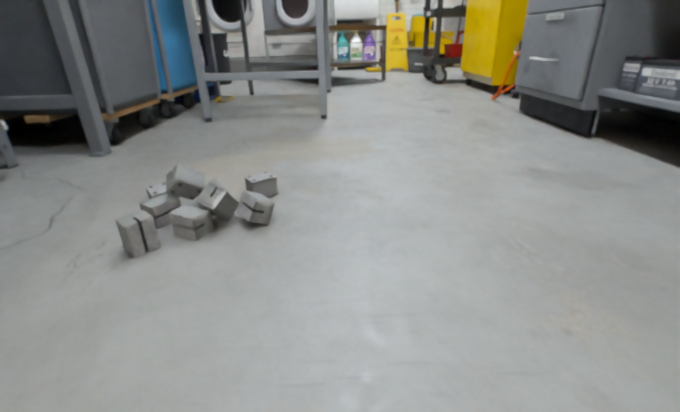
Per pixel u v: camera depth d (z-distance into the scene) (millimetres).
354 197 842
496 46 2116
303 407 363
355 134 1399
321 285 543
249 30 3878
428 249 627
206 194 695
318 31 1539
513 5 2029
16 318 494
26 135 1535
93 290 546
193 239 677
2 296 539
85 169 1087
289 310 494
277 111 1904
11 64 1176
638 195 812
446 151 1161
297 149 1227
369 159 1104
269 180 844
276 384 388
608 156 1072
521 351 420
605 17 1108
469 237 661
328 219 742
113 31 1270
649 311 475
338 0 4019
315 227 712
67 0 1071
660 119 1504
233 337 452
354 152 1177
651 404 357
